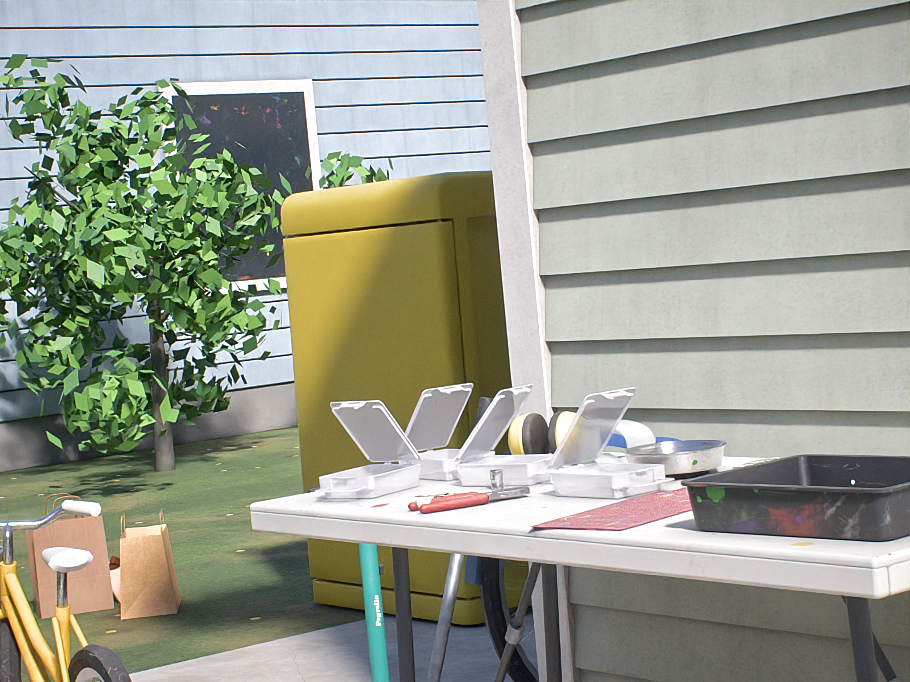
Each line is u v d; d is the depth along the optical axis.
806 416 2.983
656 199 3.189
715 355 3.117
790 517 2.208
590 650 3.421
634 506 2.559
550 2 3.337
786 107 2.951
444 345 5.651
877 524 2.122
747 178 3.013
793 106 2.940
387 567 5.960
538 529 2.466
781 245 2.974
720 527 2.289
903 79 2.761
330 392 6.118
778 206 2.979
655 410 3.242
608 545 2.363
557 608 3.155
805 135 2.921
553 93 3.353
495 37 3.431
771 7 2.941
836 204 2.889
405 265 5.761
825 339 2.938
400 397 5.835
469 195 5.697
